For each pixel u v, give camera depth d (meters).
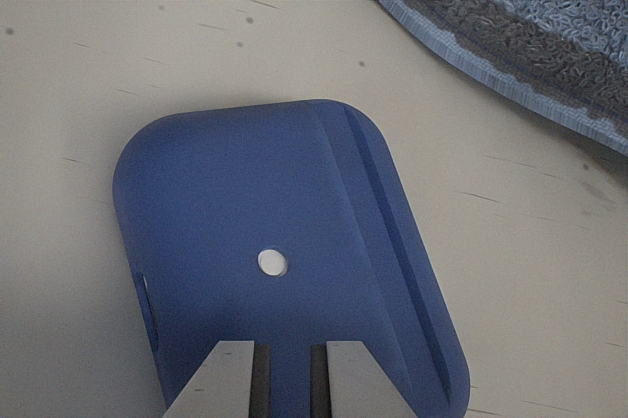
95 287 0.174
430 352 0.163
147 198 0.161
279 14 0.212
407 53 0.218
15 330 0.167
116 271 0.176
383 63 0.215
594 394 0.197
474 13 0.217
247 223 0.160
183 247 0.157
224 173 0.162
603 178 0.221
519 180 0.213
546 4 0.216
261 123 0.169
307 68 0.208
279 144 0.168
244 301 0.154
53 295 0.171
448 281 0.197
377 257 0.168
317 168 0.168
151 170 0.162
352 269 0.162
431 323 0.163
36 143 0.182
